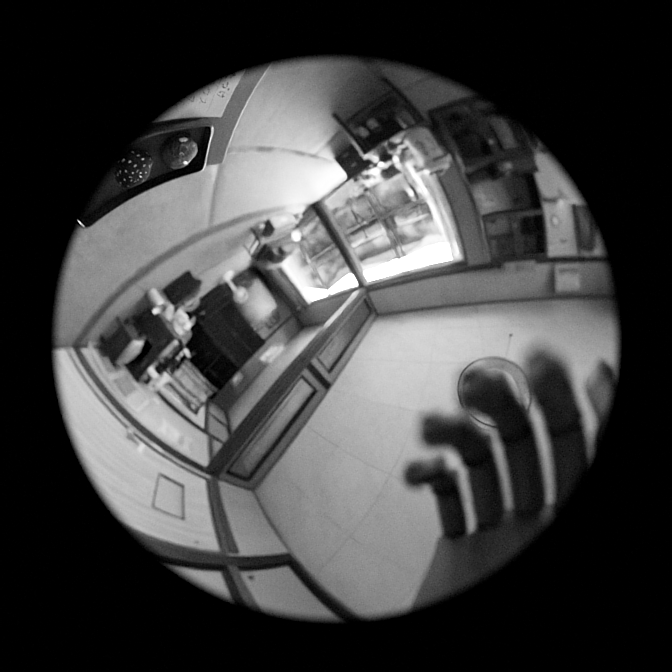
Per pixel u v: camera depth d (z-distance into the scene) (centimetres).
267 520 74.8
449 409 100.3
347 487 90.5
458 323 162.9
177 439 86.8
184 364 146.4
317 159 84.0
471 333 139.5
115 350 50.0
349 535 54.1
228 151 33.6
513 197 48.6
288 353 386.9
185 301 132.8
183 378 143.6
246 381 356.9
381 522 56.2
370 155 55.2
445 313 191.3
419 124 23.9
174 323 172.0
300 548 49.2
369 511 66.8
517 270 84.6
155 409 86.2
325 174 117.7
